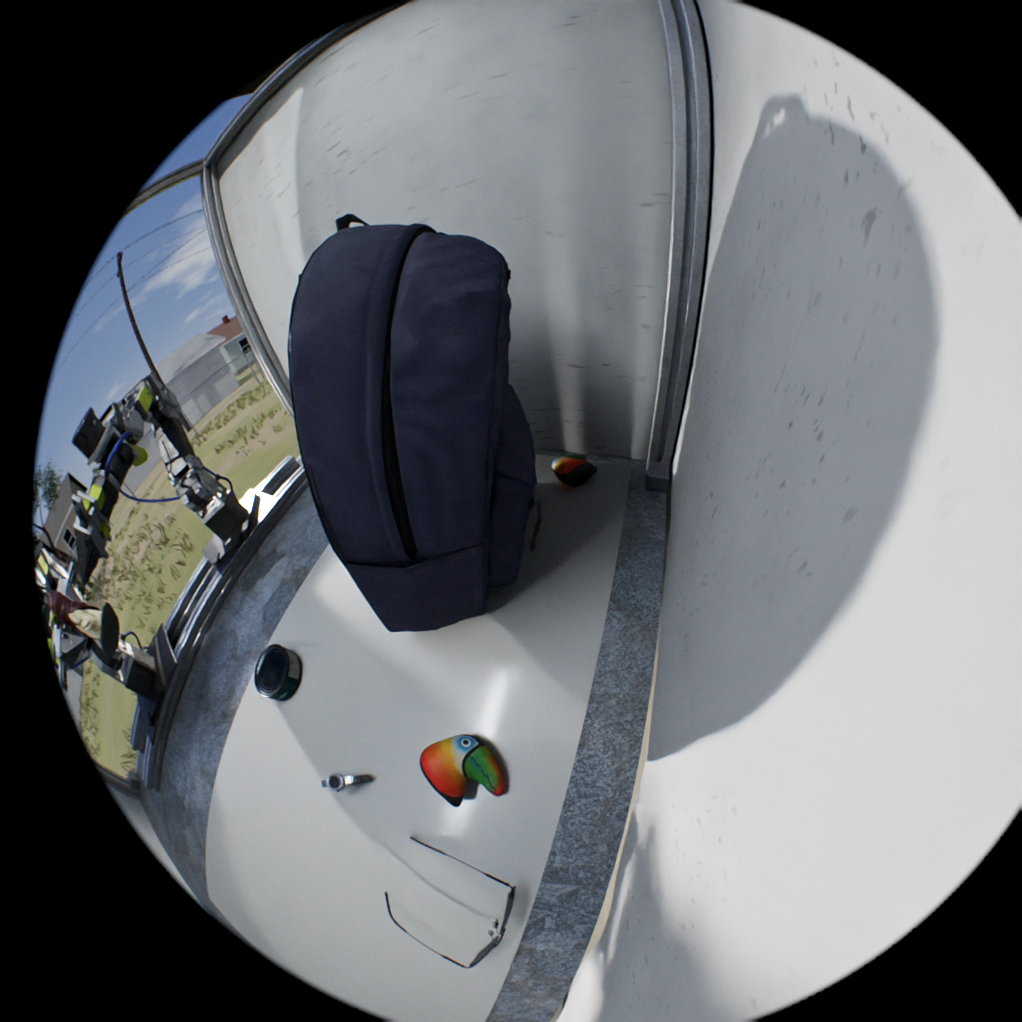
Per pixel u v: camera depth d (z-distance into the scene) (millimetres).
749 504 130
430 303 119
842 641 53
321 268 92
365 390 125
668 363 355
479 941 94
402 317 118
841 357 59
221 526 393
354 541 176
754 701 89
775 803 53
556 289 346
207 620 317
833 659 55
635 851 144
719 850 63
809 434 80
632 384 438
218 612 345
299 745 226
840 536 62
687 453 366
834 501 66
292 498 544
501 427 261
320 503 149
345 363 114
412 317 120
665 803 141
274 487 583
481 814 205
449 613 298
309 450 129
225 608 353
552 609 364
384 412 135
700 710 142
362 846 157
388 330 118
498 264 150
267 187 161
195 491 312
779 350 100
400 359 125
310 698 273
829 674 54
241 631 326
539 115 155
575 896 143
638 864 124
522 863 170
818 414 74
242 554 417
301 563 428
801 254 68
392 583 219
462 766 214
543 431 553
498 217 273
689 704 164
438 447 157
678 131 134
